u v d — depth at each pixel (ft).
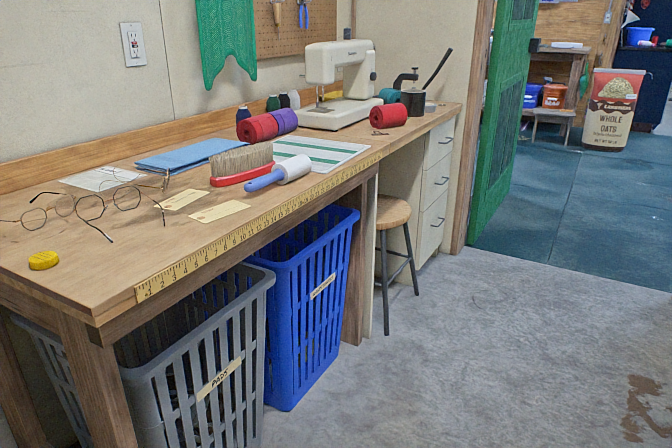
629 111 13.739
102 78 4.077
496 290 7.171
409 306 6.783
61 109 3.821
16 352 3.905
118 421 2.754
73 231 2.930
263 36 5.674
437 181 7.017
